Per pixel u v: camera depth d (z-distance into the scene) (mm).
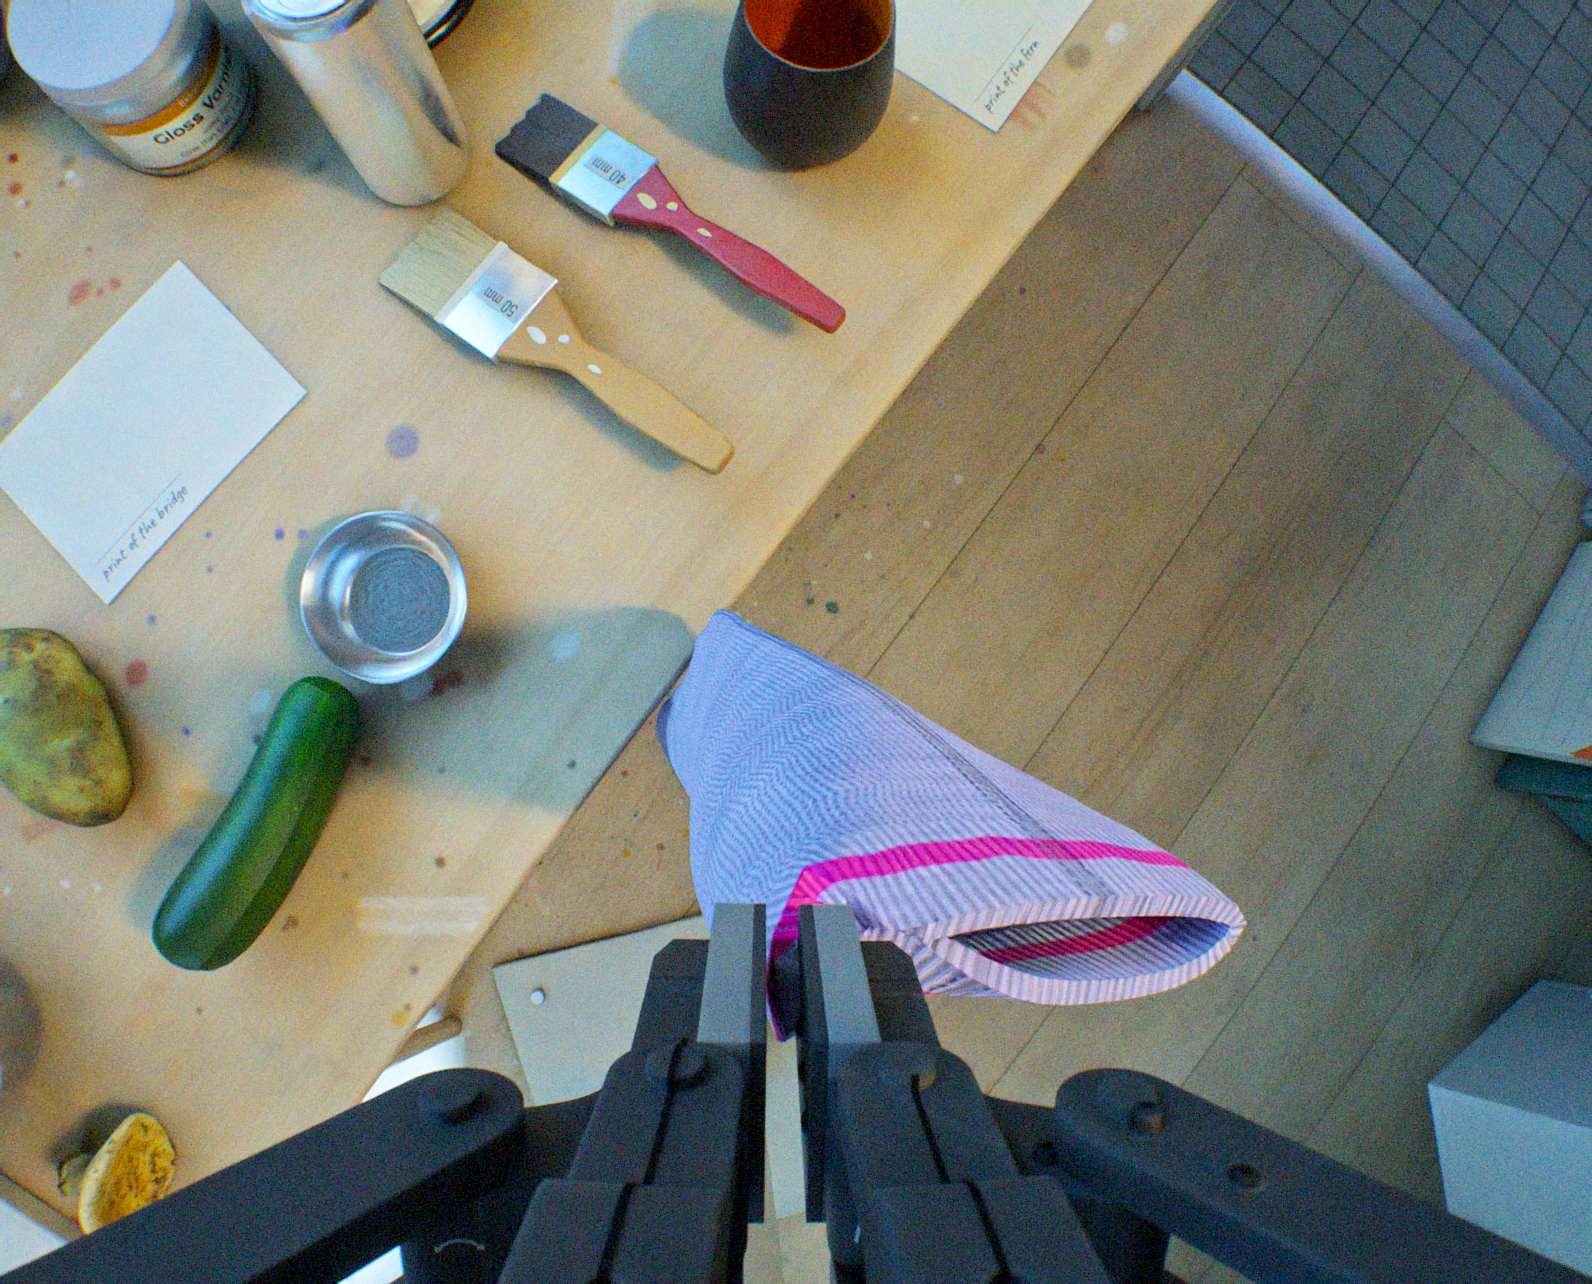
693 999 102
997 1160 68
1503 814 1337
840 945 108
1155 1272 72
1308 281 1314
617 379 422
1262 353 1302
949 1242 53
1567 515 1361
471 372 444
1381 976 1308
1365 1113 1303
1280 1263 58
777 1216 1191
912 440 1242
